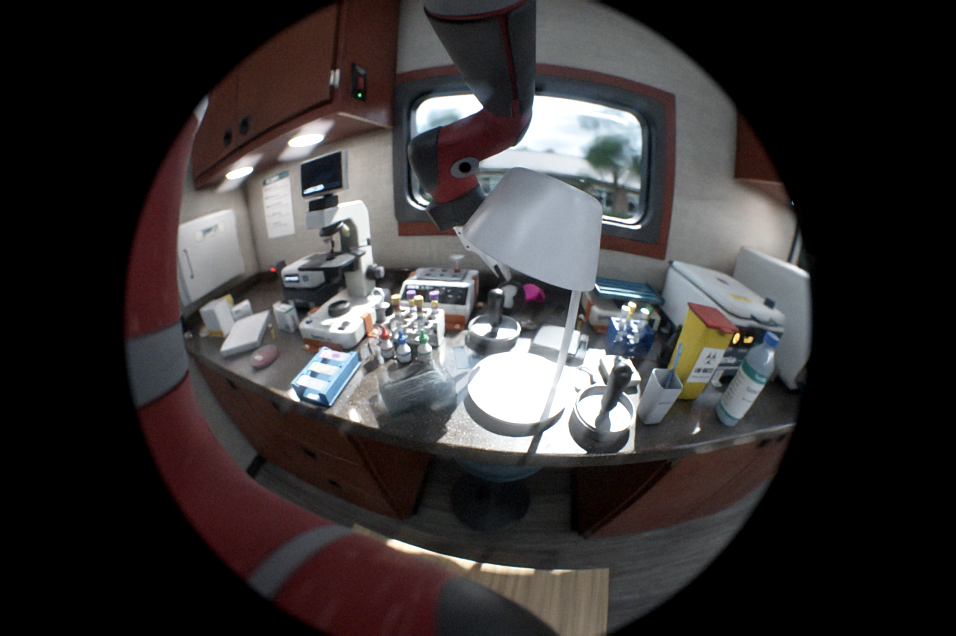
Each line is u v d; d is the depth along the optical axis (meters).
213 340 0.588
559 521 0.889
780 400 0.300
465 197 0.400
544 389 0.452
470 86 0.207
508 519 0.913
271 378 0.472
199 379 0.693
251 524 0.055
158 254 0.056
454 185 0.381
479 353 0.578
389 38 0.439
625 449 0.332
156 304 0.057
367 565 0.061
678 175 0.556
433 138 0.325
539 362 0.520
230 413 0.772
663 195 0.606
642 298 0.598
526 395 0.440
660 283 0.757
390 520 0.909
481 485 1.071
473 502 0.991
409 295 0.587
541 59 0.476
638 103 0.471
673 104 0.428
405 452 0.830
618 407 0.399
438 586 0.060
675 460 0.380
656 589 0.448
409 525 0.897
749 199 0.479
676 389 0.315
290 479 0.994
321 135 0.542
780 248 0.495
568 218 0.252
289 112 0.386
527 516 0.937
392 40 0.457
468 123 0.316
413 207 0.800
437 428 0.400
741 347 0.367
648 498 0.472
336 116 0.436
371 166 0.752
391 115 0.626
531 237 0.262
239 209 0.837
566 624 0.164
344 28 0.276
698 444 0.298
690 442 0.306
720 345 0.319
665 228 0.657
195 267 0.596
